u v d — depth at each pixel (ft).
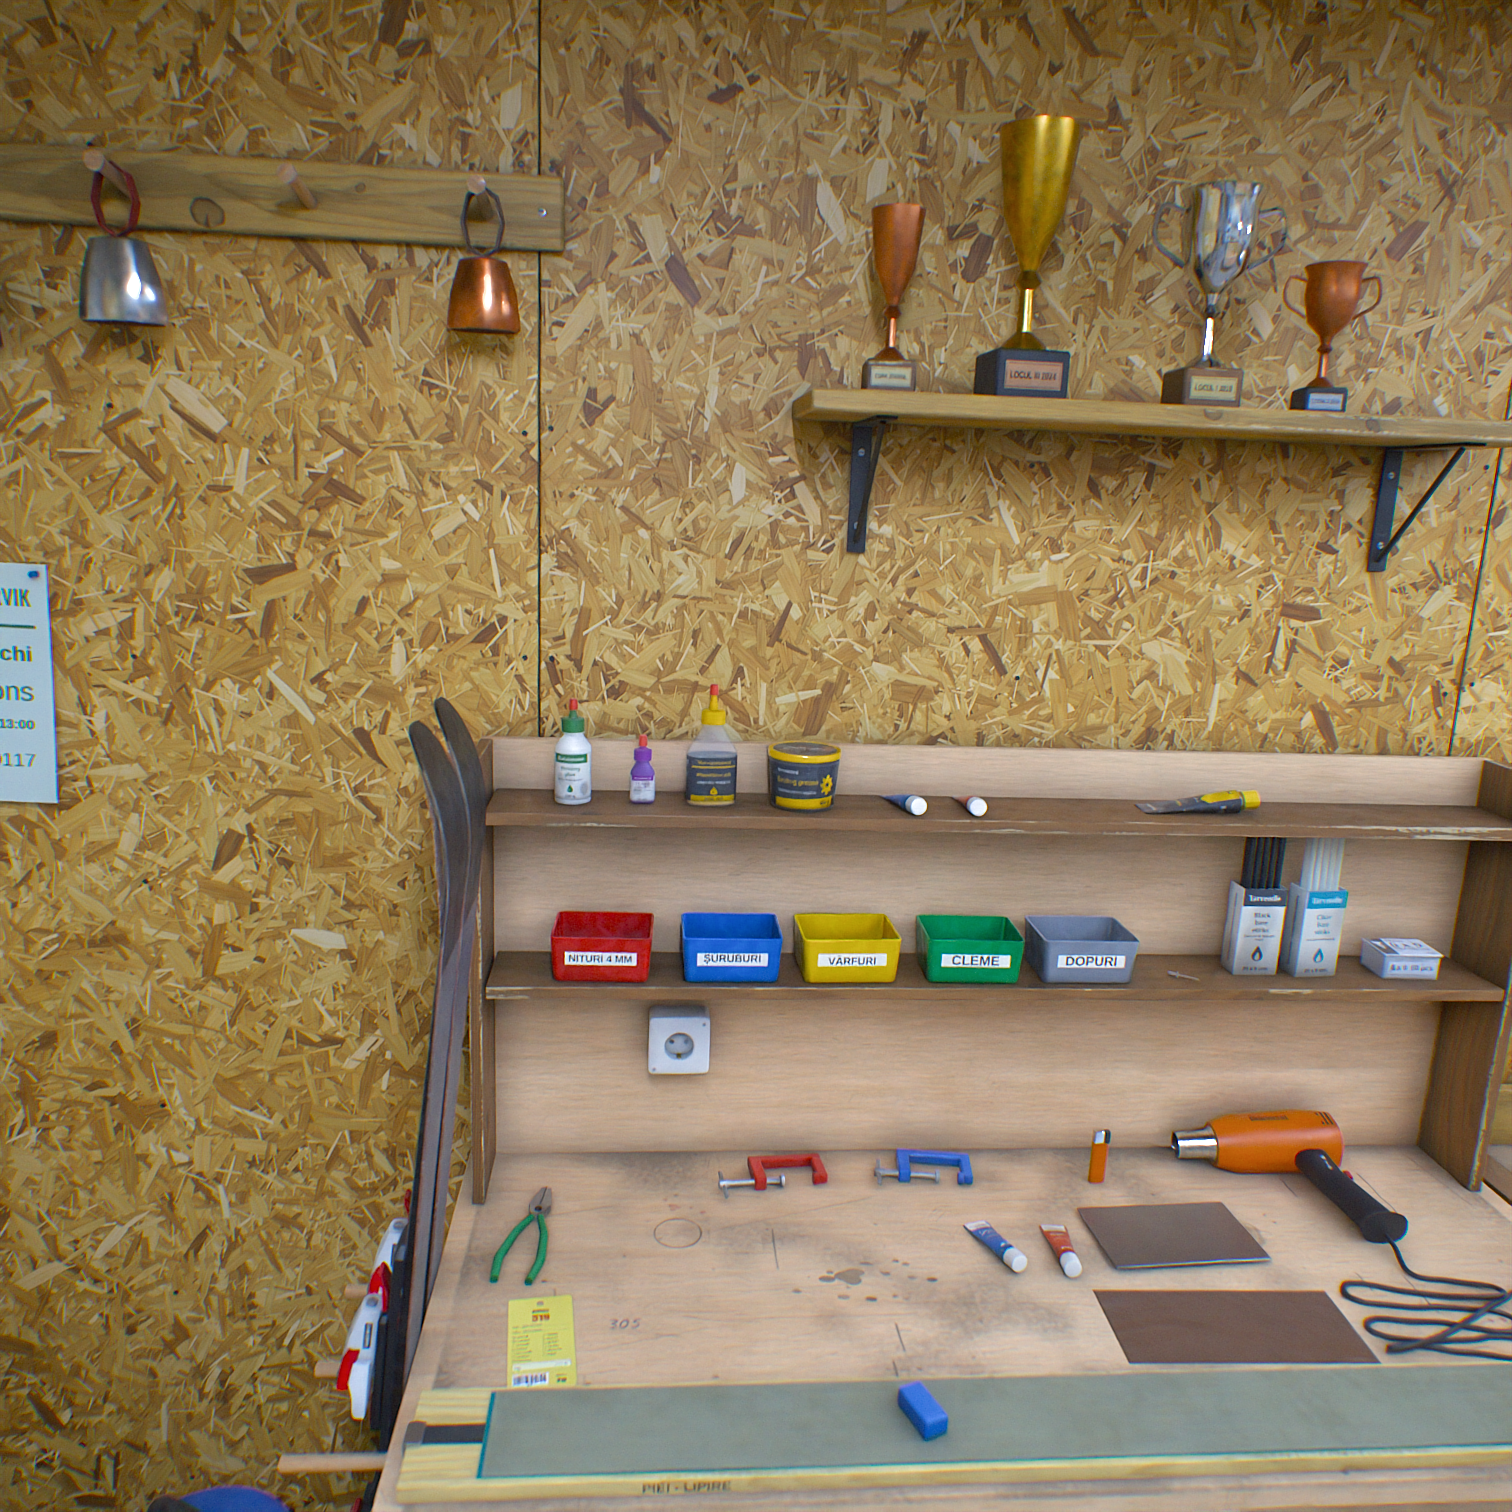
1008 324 4.817
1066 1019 5.389
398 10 4.389
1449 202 4.854
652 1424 3.713
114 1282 5.416
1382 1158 5.555
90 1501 5.654
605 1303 4.357
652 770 4.761
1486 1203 5.222
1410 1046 5.567
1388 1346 4.253
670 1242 4.724
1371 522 5.122
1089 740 5.234
